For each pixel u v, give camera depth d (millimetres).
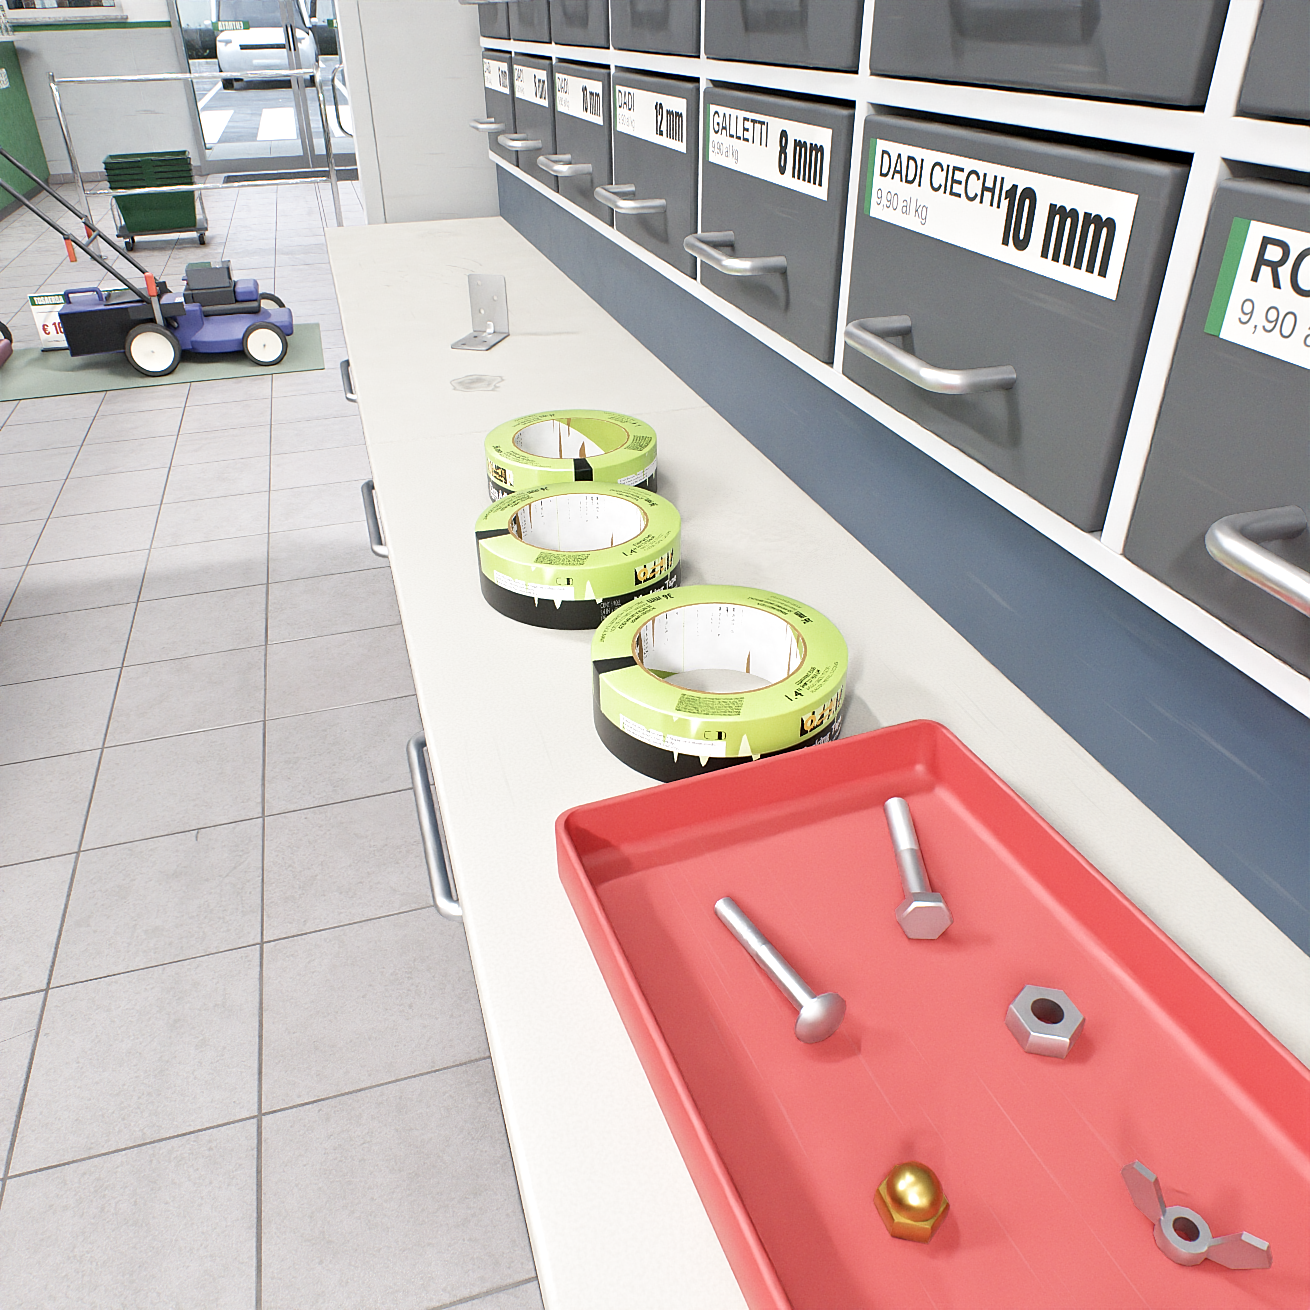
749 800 413
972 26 425
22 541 2723
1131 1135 297
